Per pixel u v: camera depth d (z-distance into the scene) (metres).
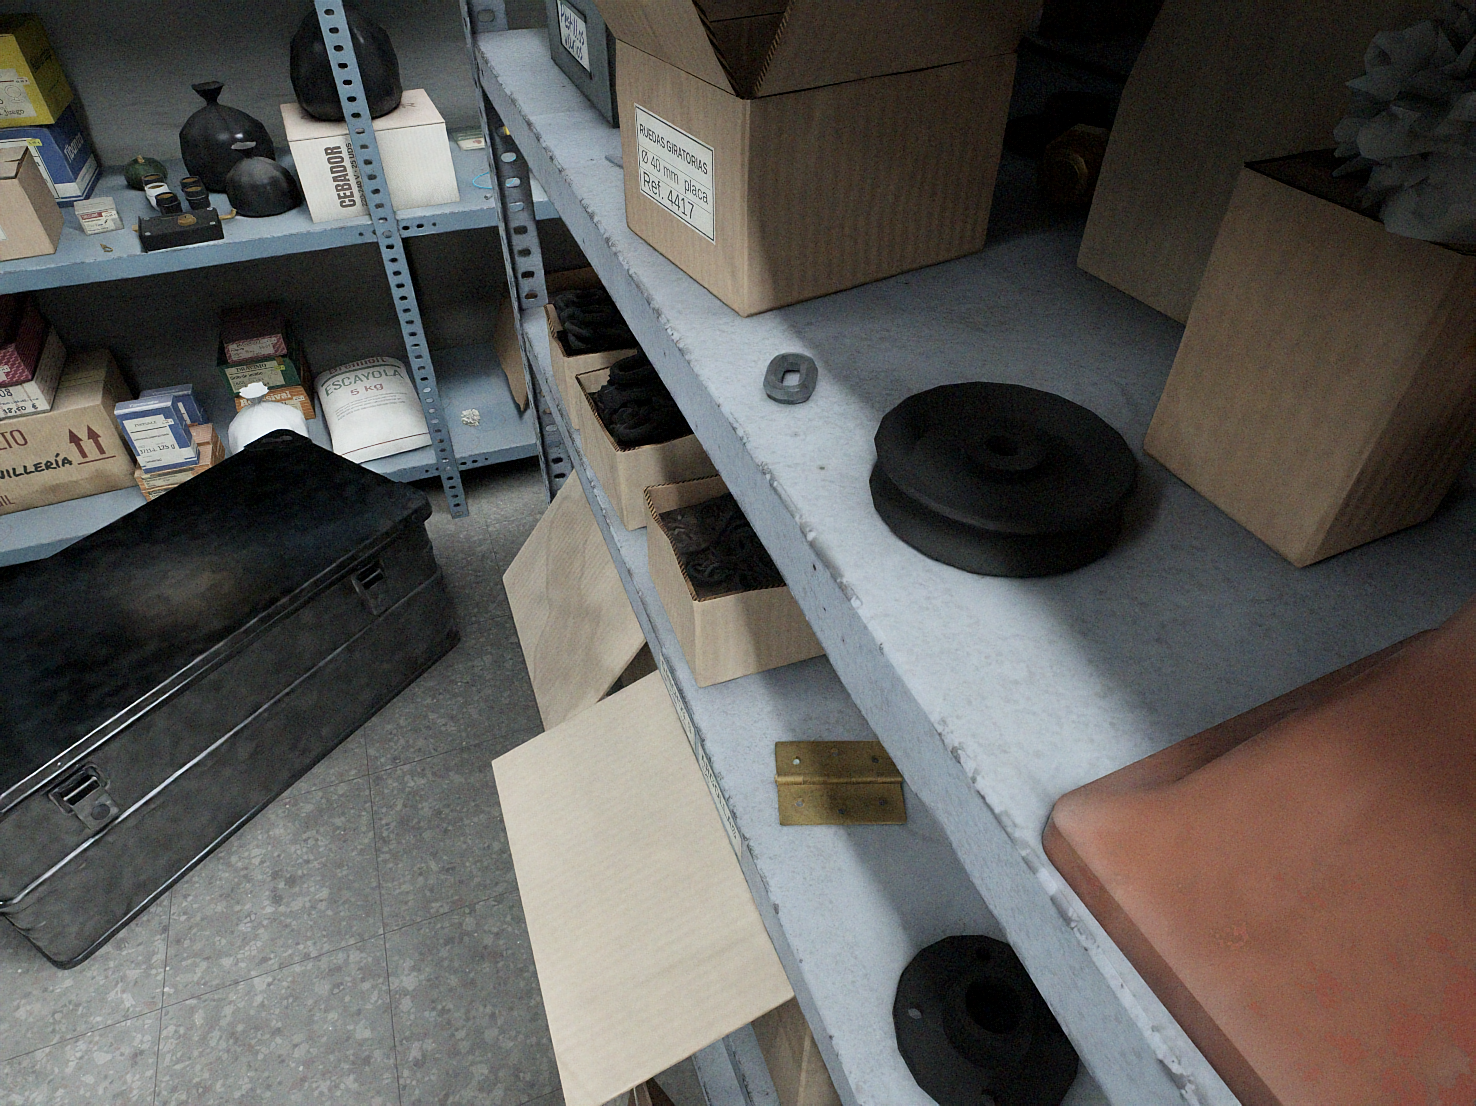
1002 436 0.315
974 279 0.457
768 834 0.532
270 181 1.617
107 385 1.864
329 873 1.433
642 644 0.811
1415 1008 0.158
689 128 0.405
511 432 2.065
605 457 0.734
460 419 2.104
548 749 0.763
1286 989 0.174
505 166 0.927
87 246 1.554
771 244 0.409
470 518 2.088
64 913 1.277
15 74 1.547
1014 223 0.510
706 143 0.397
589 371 0.773
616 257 0.484
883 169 0.416
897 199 0.433
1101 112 0.582
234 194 1.623
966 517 0.283
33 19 1.611
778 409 0.367
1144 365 0.394
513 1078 1.213
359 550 1.484
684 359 0.405
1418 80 0.228
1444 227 0.230
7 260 1.509
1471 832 0.149
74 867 1.256
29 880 1.215
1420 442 0.274
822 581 0.306
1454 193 0.226
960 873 0.514
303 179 1.578
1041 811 0.229
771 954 0.596
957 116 0.421
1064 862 0.213
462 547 2.013
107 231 1.597
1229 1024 0.178
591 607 0.889
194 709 1.338
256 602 1.388
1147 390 0.379
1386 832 0.160
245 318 2.019
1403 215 0.236
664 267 0.467
